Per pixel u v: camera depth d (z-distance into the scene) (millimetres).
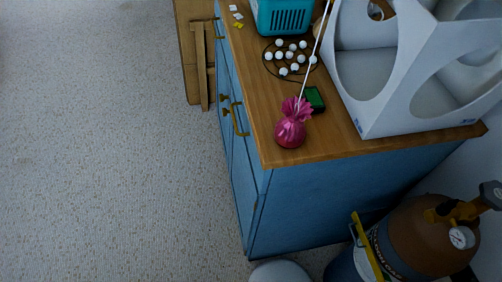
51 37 2156
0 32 2155
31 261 1320
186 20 1358
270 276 1295
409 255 743
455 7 737
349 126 706
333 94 762
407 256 750
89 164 1606
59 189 1516
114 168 1602
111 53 2100
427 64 512
